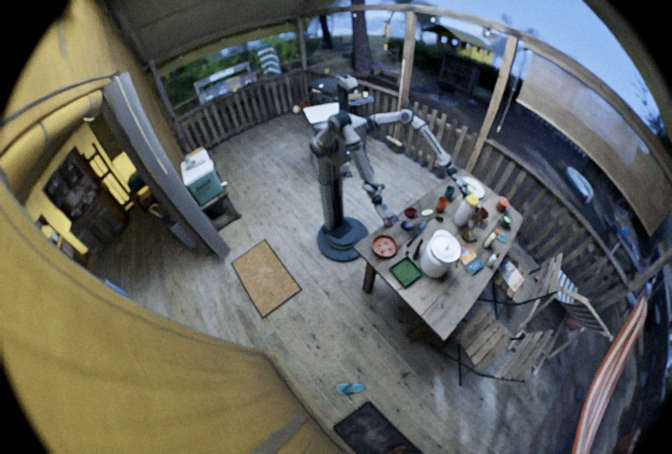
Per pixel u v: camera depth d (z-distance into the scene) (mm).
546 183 1424
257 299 1868
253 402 800
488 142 1766
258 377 1105
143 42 1016
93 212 1780
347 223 2138
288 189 2672
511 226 1347
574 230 2197
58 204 1148
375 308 1817
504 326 1609
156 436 210
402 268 1193
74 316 181
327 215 1892
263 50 2661
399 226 1366
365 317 1776
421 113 2291
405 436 1178
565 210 1327
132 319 416
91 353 187
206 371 654
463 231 1311
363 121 1141
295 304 1859
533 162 3202
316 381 1482
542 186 1486
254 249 2172
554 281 975
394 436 1184
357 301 1859
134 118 722
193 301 1848
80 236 1682
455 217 1345
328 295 1897
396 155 3035
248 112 3433
